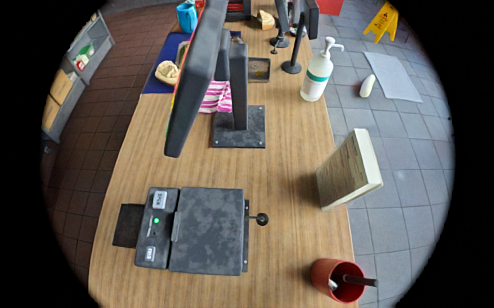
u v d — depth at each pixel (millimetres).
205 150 527
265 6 921
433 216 1273
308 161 509
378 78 1960
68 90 1707
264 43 756
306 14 464
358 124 1677
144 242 298
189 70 174
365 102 1802
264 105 590
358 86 1911
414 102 1824
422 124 1688
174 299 364
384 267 1139
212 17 220
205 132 555
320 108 594
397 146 1570
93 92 1917
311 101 607
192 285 378
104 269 385
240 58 332
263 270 392
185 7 753
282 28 666
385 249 1194
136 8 2898
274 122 569
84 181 1436
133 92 1887
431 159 1507
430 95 1893
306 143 535
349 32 2415
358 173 291
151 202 329
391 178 1434
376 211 1318
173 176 492
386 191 1385
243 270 389
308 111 588
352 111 1746
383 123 1685
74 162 1517
